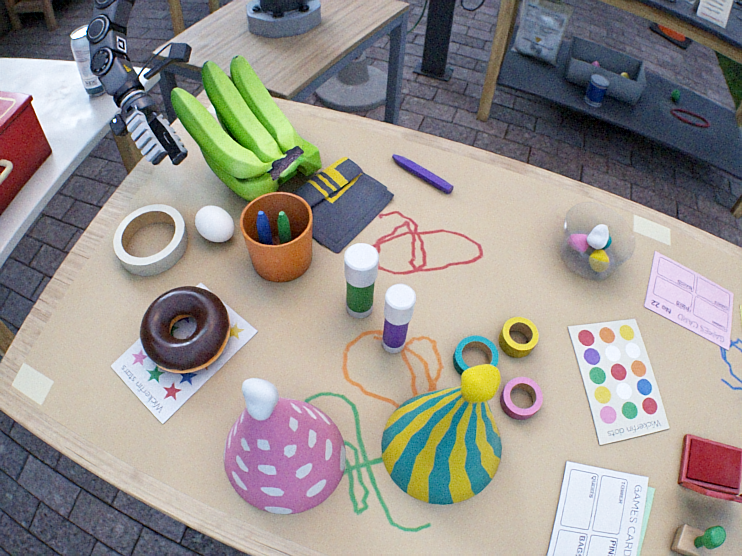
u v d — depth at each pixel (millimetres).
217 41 992
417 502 490
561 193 722
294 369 561
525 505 489
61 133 735
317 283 621
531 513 484
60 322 572
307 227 569
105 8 585
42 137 672
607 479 500
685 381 568
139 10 2370
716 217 1703
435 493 477
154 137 600
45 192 665
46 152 694
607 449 522
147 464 491
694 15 1175
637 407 547
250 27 997
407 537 470
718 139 1664
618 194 1715
